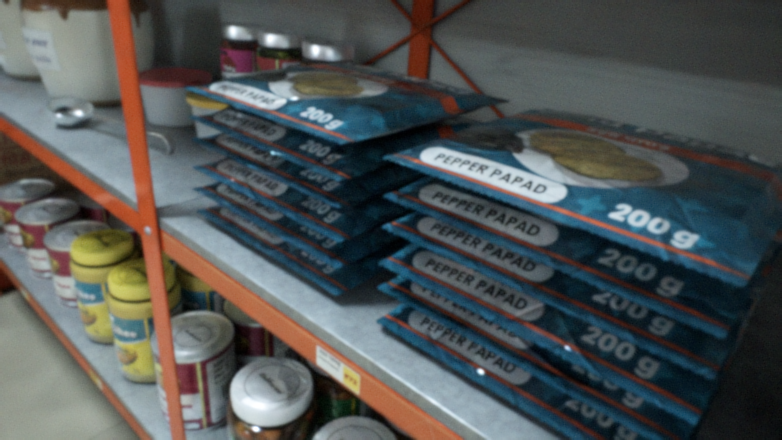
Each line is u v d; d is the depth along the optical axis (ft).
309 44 2.346
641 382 0.851
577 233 0.919
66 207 3.425
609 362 0.886
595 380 0.935
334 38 2.756
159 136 2.129
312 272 1.359
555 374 0.956
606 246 0.887
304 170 1.334
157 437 2.352
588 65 1.935
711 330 0.734
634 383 0.850
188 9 3.601
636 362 0.878
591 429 0.950
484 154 1.011
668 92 1.784
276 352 2.559
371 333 1.204
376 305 1.303
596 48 1.900
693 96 1.738
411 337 1.160
